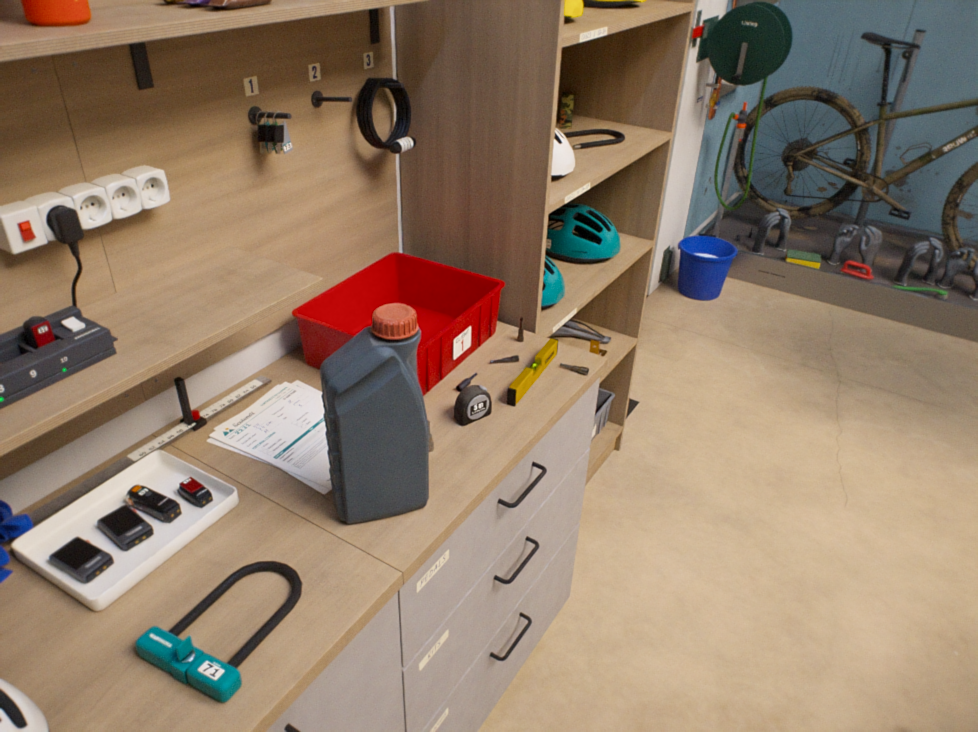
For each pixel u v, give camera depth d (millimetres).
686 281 3849
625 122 2204
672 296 3901
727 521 2495
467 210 1705
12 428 902
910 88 4076
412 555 1143
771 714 1905
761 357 3403
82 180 1101
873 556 2379
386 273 1768
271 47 1315
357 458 1117
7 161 1004
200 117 1238
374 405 1075
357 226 1672
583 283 2056
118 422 1310
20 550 1116
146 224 1215
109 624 1020
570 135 2055
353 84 1519
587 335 2510
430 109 1635
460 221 1731
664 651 2056
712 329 3612
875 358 3425
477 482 1289
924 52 3970
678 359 3367
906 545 2425
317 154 1495
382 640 1150
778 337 3564
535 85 1473
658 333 3563
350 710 1132
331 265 1639
